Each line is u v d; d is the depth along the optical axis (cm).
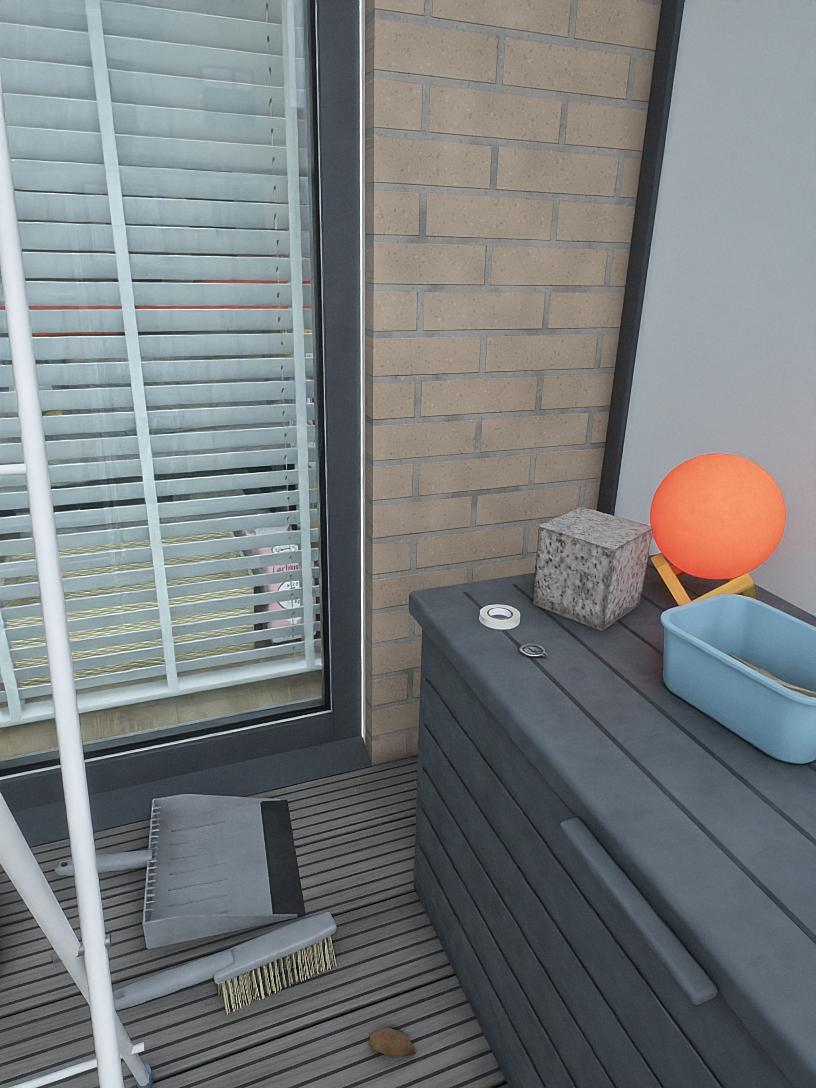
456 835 89.3
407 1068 85.9
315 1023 91.1
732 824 55.9
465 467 120.0
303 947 94.7
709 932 47.1
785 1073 41.4
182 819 121.2
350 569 125.8
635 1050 57.7
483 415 117.8
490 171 104.0
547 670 75.5
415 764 136.1
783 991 43.4
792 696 59.2
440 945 101.2
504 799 75.0
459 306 109.6
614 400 124.8
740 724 65.1
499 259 109.2
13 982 94.4
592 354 121.2
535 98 102.6
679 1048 52.3
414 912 106.0
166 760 126.0
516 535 128.9
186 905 105.6
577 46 102.2
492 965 83.4
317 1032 89.6
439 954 99.9
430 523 121.4
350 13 95.6
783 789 59.8
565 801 61.2
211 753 128.8
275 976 96.2
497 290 110.9
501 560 129.7
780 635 72.7
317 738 136.2
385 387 109.9
